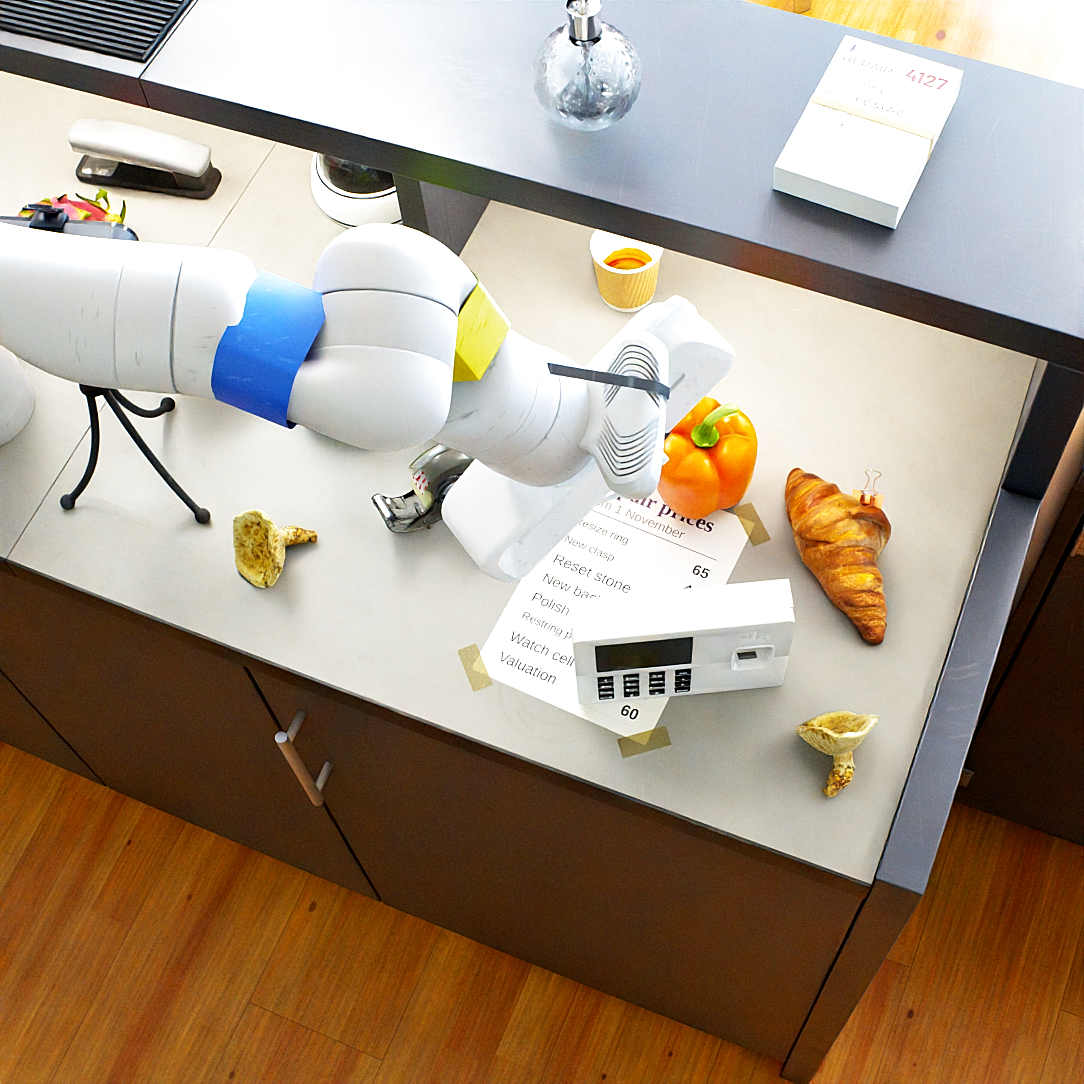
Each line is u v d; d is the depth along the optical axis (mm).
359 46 1196
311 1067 1857
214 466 1271
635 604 1059
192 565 1226
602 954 1617
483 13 1206
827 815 1095
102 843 2015
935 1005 1851
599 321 1321
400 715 1155
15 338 676
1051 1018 1833
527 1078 1838
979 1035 1829
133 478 1270
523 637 1177
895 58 1123
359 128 1151
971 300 1040
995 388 1265
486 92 1162
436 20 1205
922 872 1058
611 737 1134
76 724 1698
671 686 1129
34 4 1244
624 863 1280
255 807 1681
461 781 1264
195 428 1291
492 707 1151
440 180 1158
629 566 1202
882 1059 1823
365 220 1373
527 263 1357
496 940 1777
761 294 1326
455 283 706
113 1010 1904
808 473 1200
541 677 1160
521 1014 1876
